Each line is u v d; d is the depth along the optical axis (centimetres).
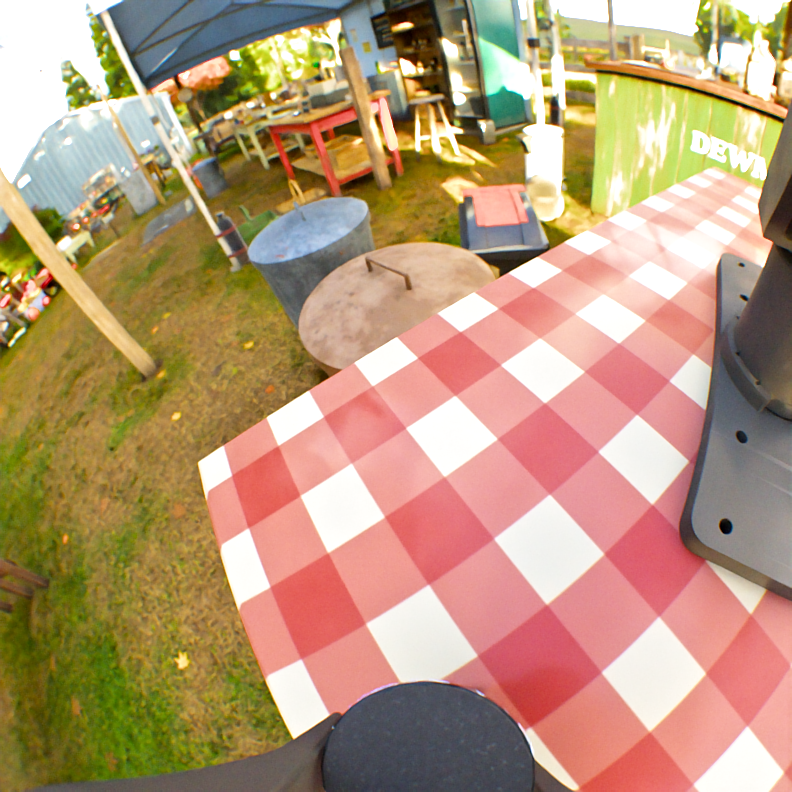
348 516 13.5
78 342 259.3
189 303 224.1
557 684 8.2
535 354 16.1
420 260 69.6
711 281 16.1
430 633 10.3
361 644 10.5
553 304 17.8
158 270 298.3
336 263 98.1
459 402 15.5
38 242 107.7
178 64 355.1
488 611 10.3
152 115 143.5
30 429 201.9
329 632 10.9
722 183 23.2
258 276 217.0
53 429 187.7
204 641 90.4
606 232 20.8
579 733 7.0
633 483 11.4
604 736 6.7
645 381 13.7
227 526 14.4
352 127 496.0
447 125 262.0
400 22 319.6
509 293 19.0
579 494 11.8
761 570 7.1
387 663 9.9
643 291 16.8
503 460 13.4
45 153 790.3
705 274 16.5
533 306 18.0
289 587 12.2
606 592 9.5
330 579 12.1
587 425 13.3
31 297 405.0
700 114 86.0
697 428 11.7
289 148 429.3
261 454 16.4
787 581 6.4
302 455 15.8
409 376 17.1
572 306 17.4
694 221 19.9
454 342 17.7
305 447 16.0
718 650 6.9
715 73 156.0
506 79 272.4
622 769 5.7
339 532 13.2
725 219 19.5
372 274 69.5
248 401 150.2
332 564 12.5
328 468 15.1
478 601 10.5
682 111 92.5
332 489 14.4
